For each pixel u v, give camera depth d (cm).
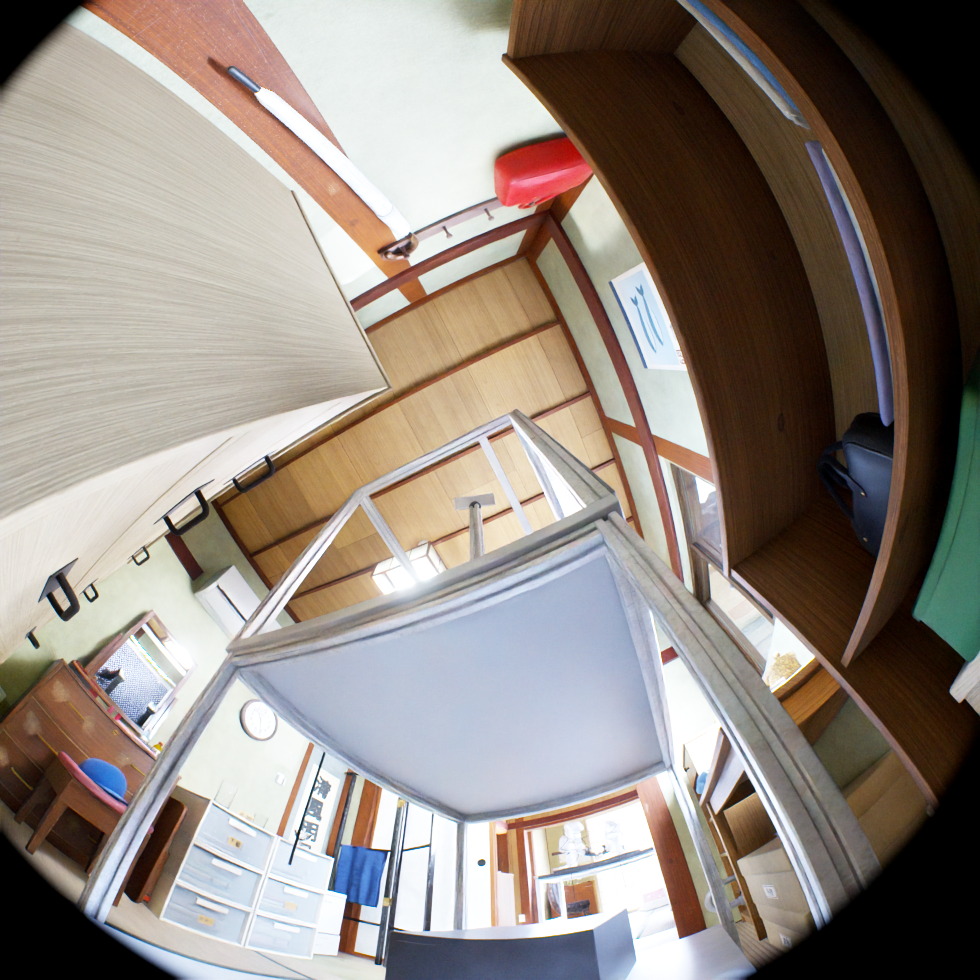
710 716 119.9
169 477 16.0
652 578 27.7
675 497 134.9
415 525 210.2
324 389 29.9
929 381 7.5
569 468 59.2
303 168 40.1
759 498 39.7
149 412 10.5
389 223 68.5
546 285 166.9
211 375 15.4
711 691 14.5
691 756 79.3
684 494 129.6
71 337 6.5
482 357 180.1
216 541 196.4
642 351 107.2
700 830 34.6
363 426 194.2
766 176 25.2
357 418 193.0
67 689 42.0
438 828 124.5
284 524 213.0
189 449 13.3
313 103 26.5
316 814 125.8
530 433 90.3
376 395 54.0
